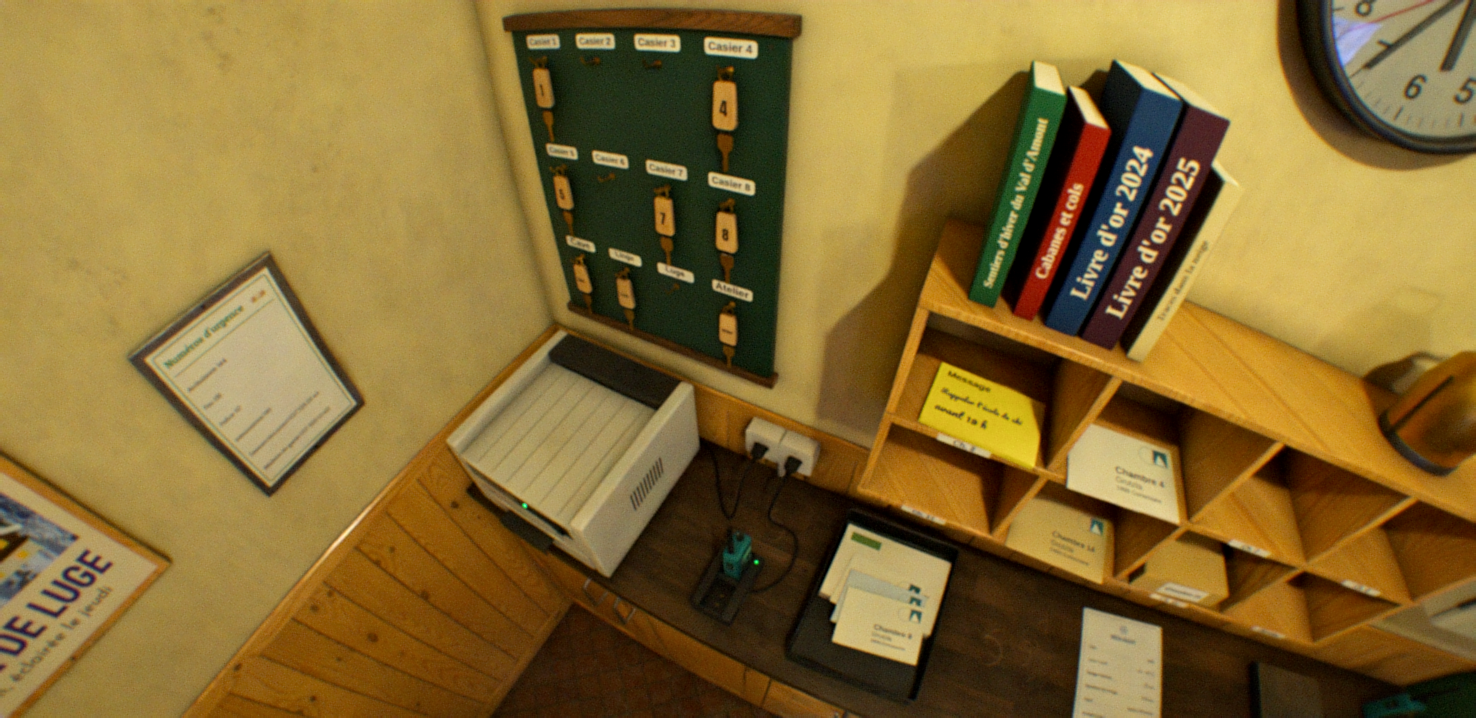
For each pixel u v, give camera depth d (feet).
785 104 1.876
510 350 3.549
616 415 3.235
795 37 1.722
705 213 2.419
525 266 3.417
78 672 1.062
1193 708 2.155
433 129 2.348
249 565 1.897
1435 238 0.871
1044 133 1.081
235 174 1.474
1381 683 1.892
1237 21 0.949
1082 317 1.332
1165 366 1.297
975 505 2.215
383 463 2.709
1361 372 1.244
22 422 0.888
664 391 3.253
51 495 0.978
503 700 4.641
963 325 2.180
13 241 0.787
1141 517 1.844
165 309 1.341
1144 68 1.200
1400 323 1.066
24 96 0.710
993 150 1.654
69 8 0.732
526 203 3.125
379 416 2.607
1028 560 3.031
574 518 2.580
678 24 1.797
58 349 0.976
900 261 2.159
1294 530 1.372
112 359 1.169
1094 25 1.205
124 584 1.249
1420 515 1.128
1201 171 0.912
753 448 3.310
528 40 2.174
